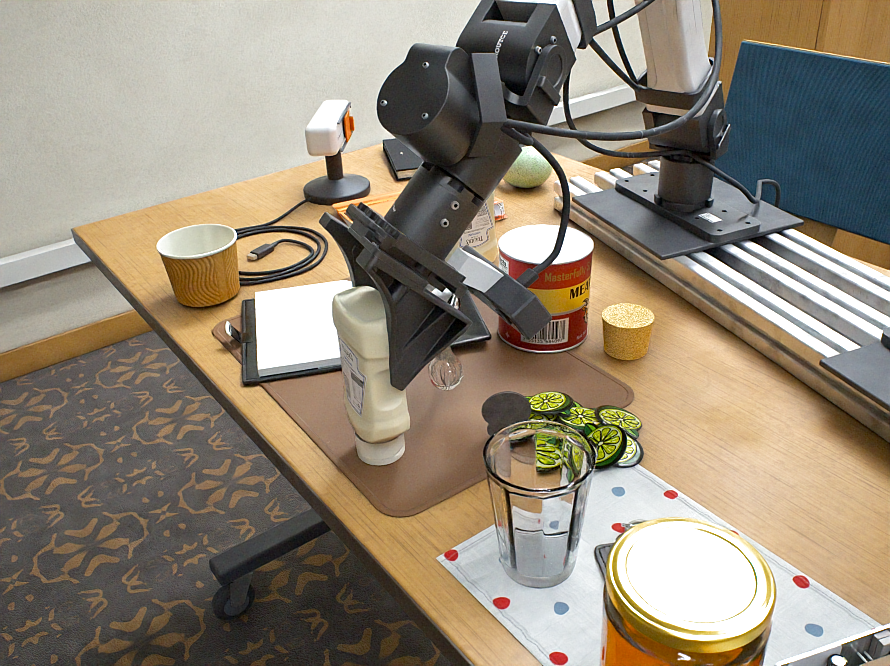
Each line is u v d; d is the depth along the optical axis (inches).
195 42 86.33
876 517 24.87
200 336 36.02
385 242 23.35
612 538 24.65
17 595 62.62
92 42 80.62
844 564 23.40
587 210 41.27
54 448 77.78
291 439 29.54
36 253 83.90
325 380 32.53
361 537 25.27
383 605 60.03
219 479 72.80
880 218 54.64
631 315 32.66
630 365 32.42
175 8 83.87
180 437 78.23
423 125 21.75
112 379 87.35
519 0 24.86
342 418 30.36
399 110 22.27
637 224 39.16
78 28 79.43
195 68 87.37
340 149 48.27
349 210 25.68
